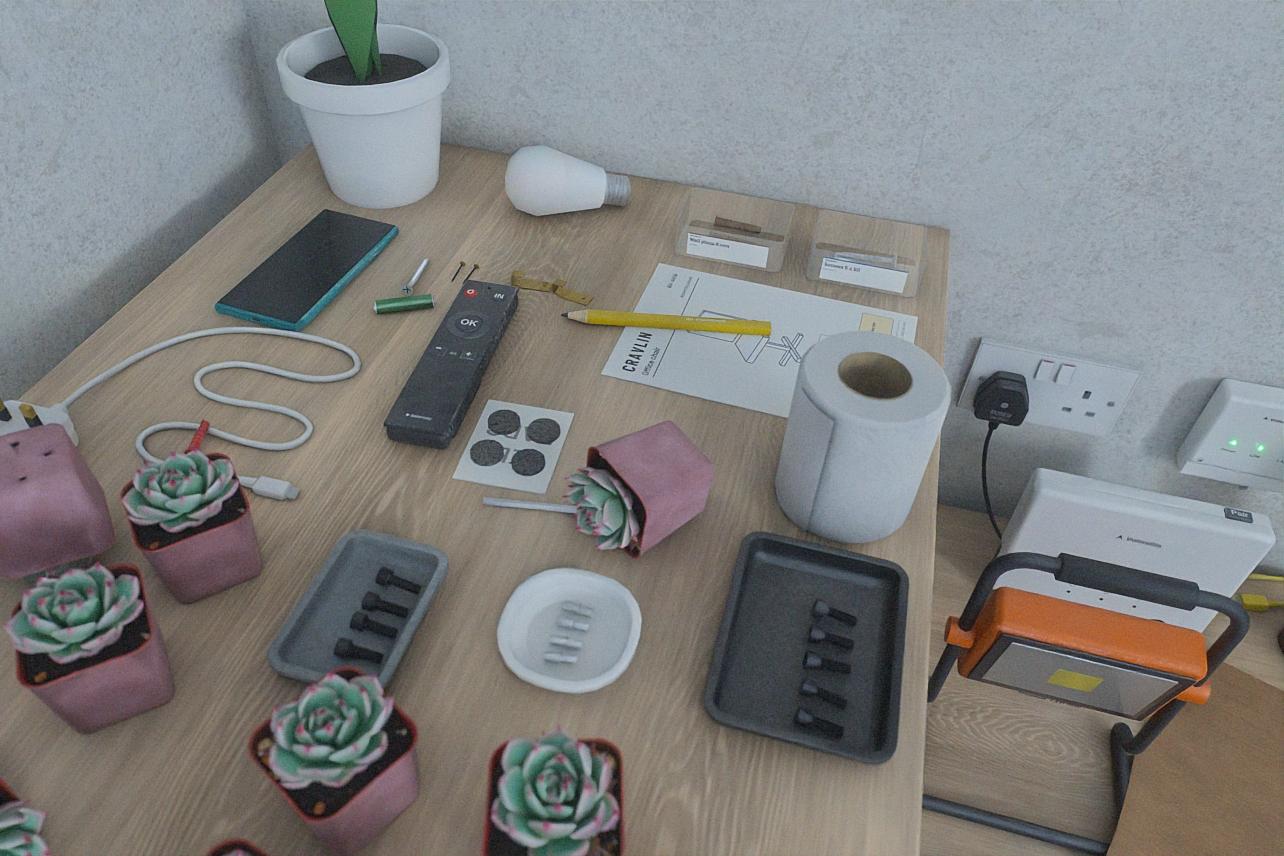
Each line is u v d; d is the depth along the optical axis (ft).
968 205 2.638
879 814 1.445
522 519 1.842
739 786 1.468
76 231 2.383
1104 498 2.671
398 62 2.581
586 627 1.637
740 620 1.681
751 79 2.560
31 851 1.294
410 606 1.677
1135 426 2.985
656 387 2.141
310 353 2.178
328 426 2.007
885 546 1.831
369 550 1.753
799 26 2.433
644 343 2.252
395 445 1.974
